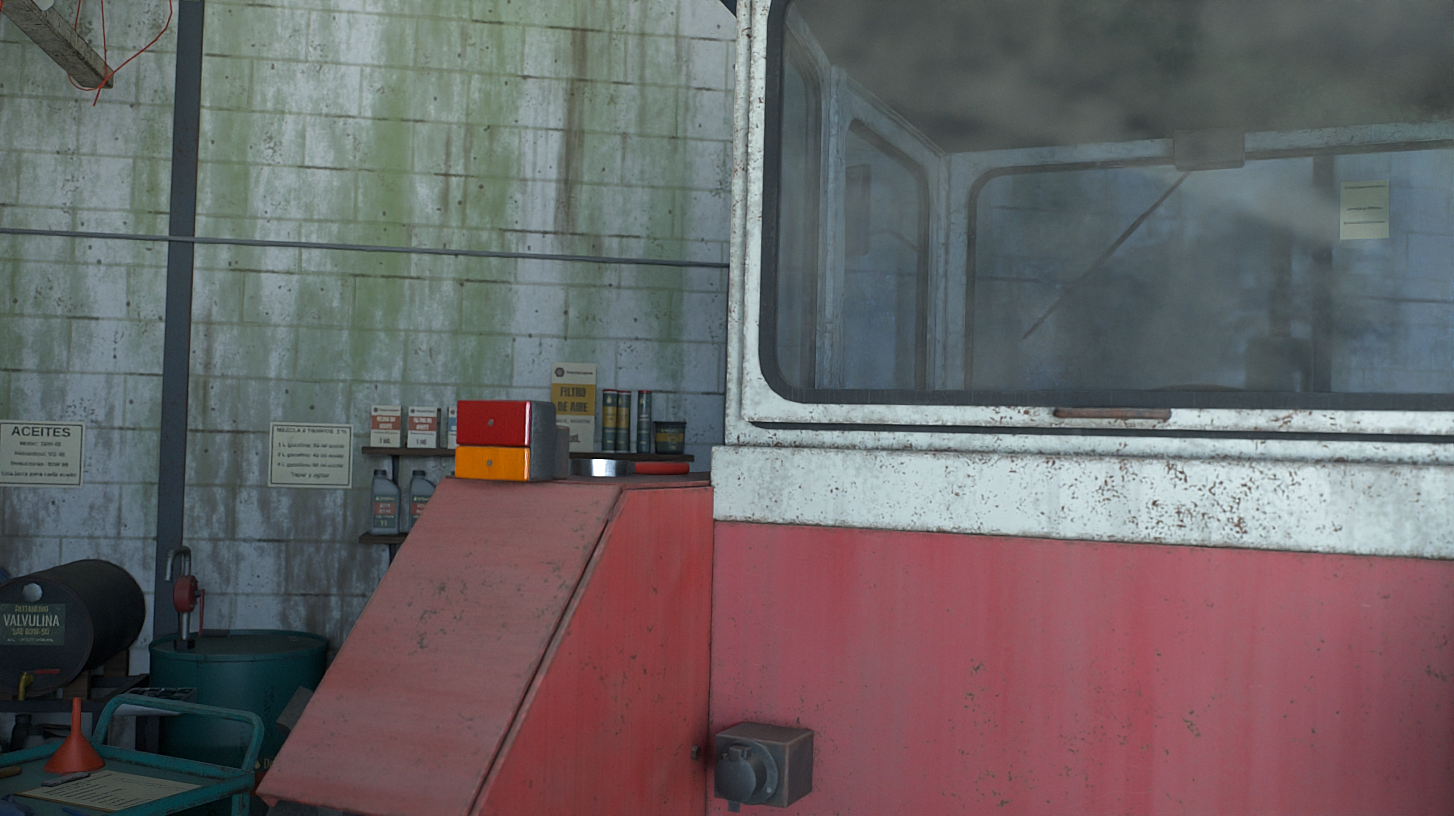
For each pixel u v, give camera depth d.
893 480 1.629
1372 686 1.395
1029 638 1.551
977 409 1.612
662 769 1.607
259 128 4.834
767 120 1.744
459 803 1.263
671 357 5.061
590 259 4.966
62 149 4.719
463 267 4.941
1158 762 1.484
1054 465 1.546
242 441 4.796
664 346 5.058
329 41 4.882
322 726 1.388
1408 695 1.380
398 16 4.928
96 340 4.722
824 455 1.669
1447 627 1.367
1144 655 1.495
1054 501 1.545
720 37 5.124
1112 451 1.565
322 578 4.830
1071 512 1.536
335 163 4.875
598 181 5.033
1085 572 1.526
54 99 4.722
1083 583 1.527
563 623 1.404
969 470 1.589
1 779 2.694
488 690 1.356
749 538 1.709
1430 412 1.403
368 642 1.459
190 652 4.258
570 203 5.016
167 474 4.737
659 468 1.958
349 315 4.869
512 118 4.985
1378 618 1.395
